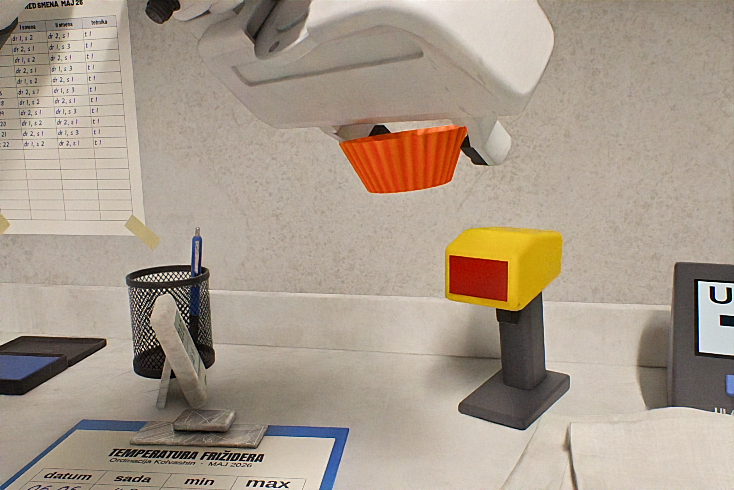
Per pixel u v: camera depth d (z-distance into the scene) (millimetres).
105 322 755
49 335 774
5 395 594
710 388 457
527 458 442
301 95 334
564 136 624
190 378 542
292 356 681
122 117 723
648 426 440
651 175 613
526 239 474
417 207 668
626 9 593
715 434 420
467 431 502
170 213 731
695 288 521
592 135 618
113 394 591
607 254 634
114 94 720
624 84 604
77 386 612
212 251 728
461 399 562
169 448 476
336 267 699
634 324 623
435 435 497
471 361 654
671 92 596
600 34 601
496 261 465
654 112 602
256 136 693
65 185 754
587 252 638
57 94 736
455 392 578
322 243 697
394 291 689
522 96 244
